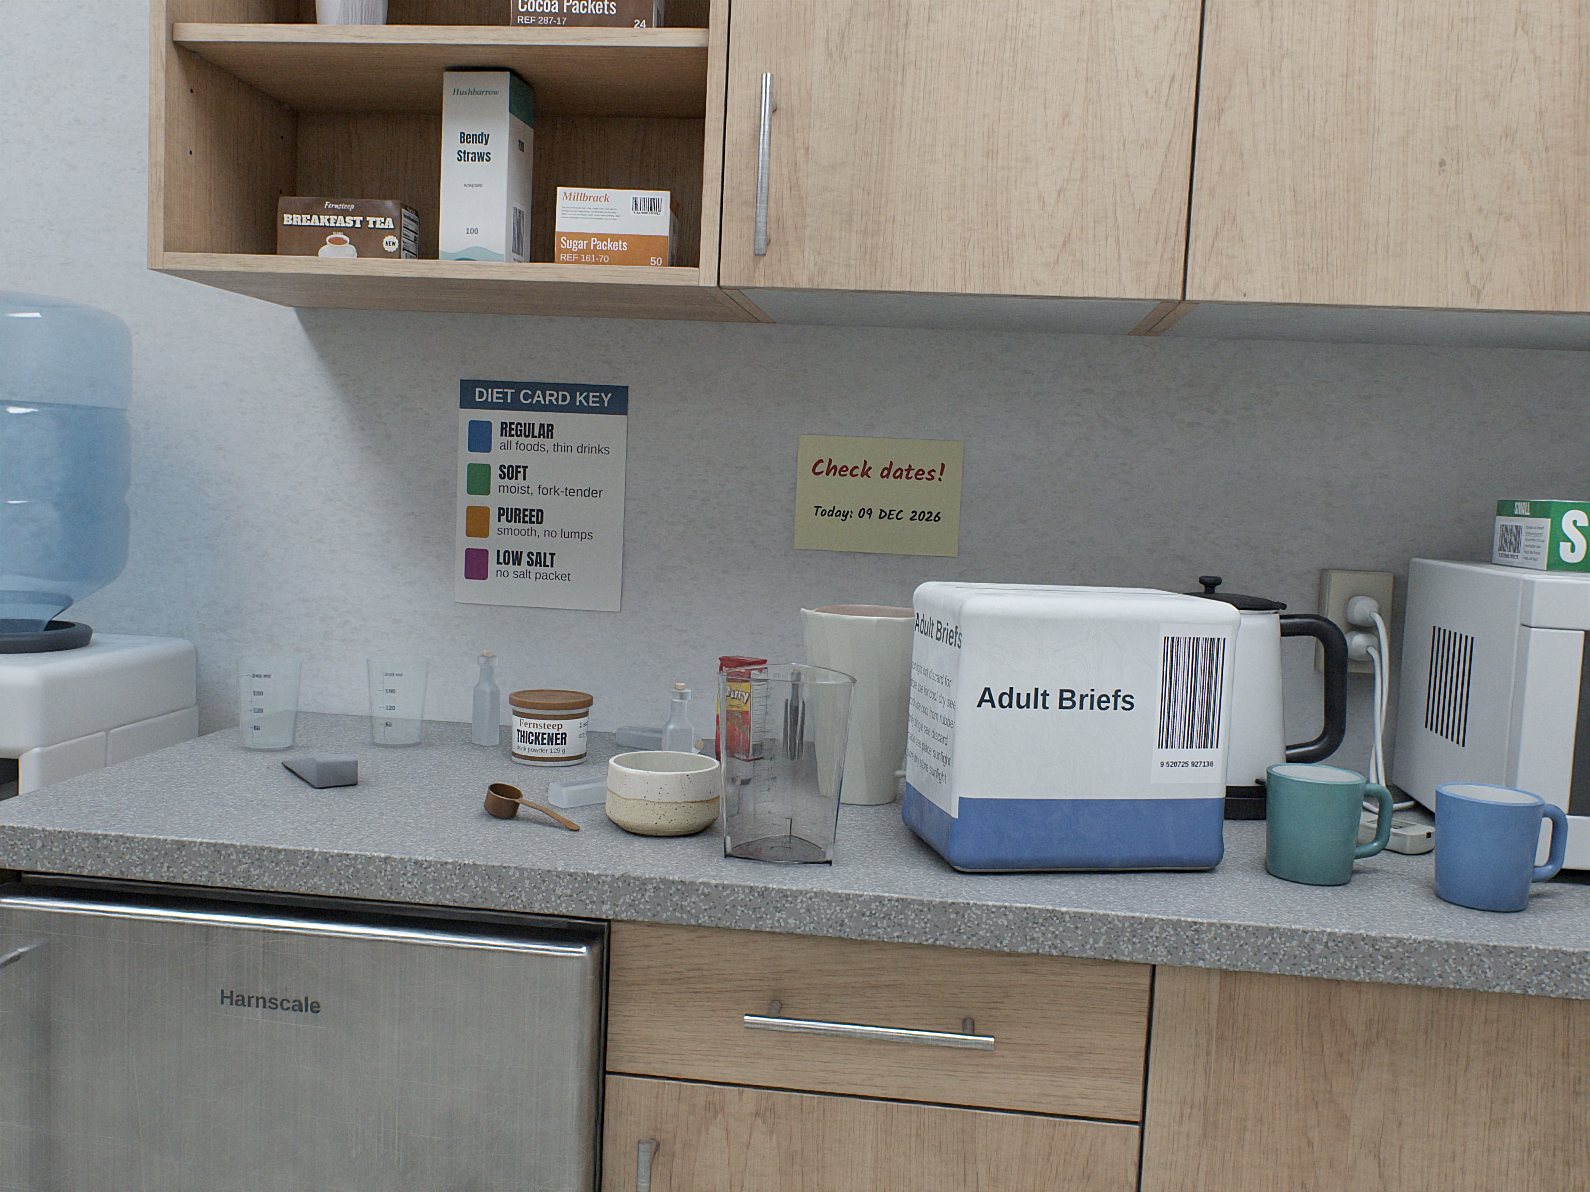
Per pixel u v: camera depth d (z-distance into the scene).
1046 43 1.345
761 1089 1.190
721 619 1.751
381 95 1.637
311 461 1.799
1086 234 1.354
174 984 1.202
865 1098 1.182
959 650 1.184
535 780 1.474
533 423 1.758
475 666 1.793
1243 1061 1.140
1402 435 1.641
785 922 1.135
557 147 1.700
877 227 1.377
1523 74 1.298
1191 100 1.334
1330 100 1.319
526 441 1.761
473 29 1.421
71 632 1.636
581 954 1.159
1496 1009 1.113
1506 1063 1.116
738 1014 1.186
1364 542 1.655
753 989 1.183
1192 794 1.217
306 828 1.239
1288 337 1.600
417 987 1.176
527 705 1.535
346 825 1.256
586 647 1.774
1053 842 1.194
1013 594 1.195
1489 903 1.150
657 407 1.741
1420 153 1.313
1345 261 1.328
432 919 1.208
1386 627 1.619
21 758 1.489
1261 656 1.459
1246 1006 1.136
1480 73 1.302
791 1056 1.184
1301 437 1.654
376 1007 1.181
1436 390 1.633
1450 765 1.414
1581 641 1.230
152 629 1.841
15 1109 1.228
